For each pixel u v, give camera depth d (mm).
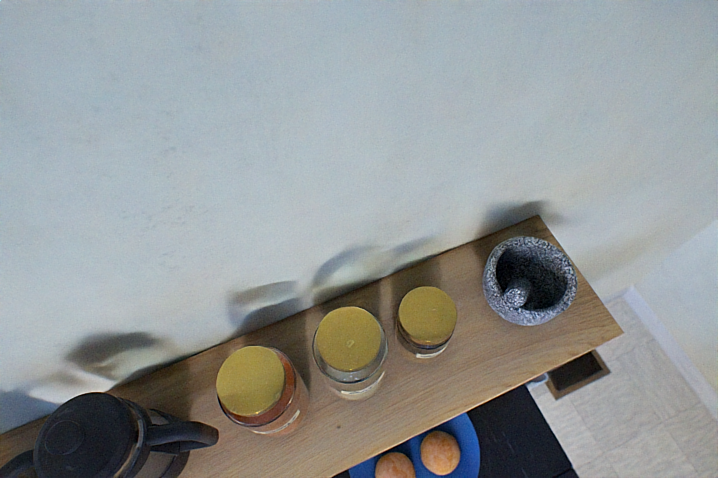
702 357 1967
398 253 717
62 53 268
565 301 647
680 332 2033
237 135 377
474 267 776
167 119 336
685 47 557
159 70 302
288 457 640
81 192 359
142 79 302
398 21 348
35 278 419
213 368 701
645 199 1047
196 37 294
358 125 428
